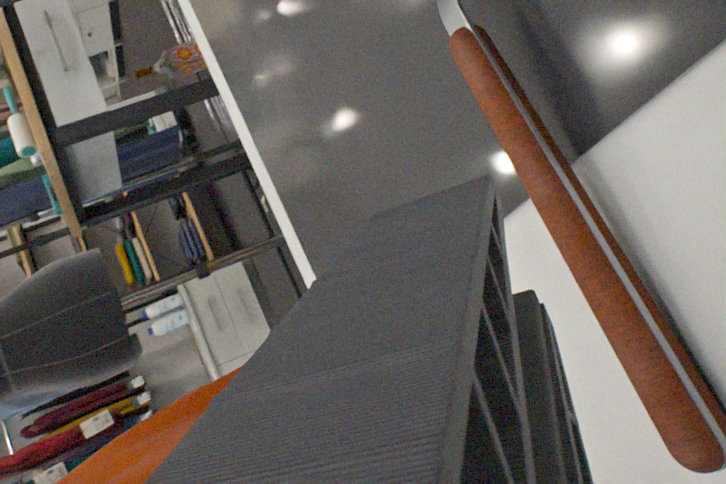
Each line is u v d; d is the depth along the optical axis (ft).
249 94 1.550
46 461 8.385
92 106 6.348
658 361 0.580
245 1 1.367
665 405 0.577
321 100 1.170
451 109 0.810
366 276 0.182
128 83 23.684
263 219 9.542
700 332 0.581
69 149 6.696
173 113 15.634
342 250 0.224
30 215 9.481
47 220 15.975
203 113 14.307
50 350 6.276
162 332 13.932
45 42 6.546
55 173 6.527
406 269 0.173
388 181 1.032
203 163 16.057
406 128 0.927
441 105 0.827
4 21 6.507
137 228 14.750
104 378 6.478
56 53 6.513
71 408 13.039
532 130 0.631
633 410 0.694
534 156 0.626
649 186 0.581
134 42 19.589
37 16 6.639
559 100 0.638
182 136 15.521
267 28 1.300
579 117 0.621
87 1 19.168
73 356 6.276
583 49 0.591
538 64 0.648
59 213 7.966
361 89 1.014
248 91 1.550
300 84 1.237
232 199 14.438
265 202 12.049
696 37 0.489
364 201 1.142
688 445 0.569
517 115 0.635
